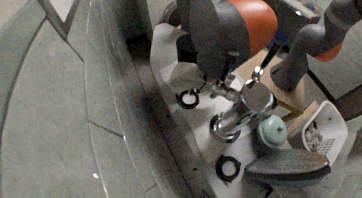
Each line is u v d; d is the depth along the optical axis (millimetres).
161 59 641
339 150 539
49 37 89
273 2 1738
